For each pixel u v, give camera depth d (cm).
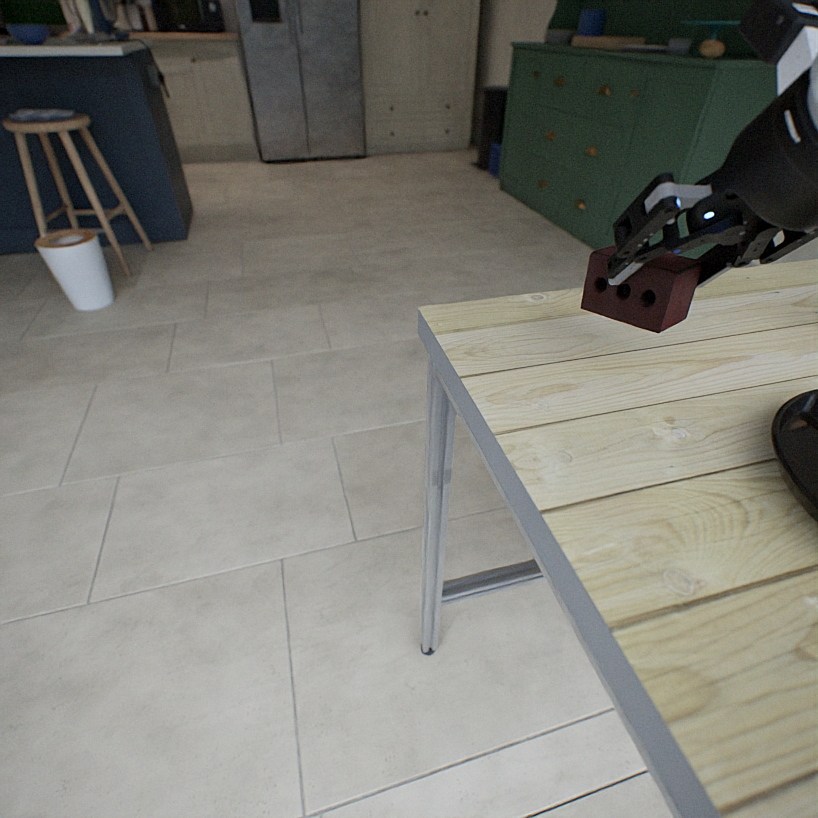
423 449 145.2
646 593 26.6
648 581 27.1
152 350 187.0
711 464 34.4
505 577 88.3
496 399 40.1
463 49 425.0
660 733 22.2
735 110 192.1
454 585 87.3
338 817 78.2
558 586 30.0
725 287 57.4
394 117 441.5
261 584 110.1
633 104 222.1
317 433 150.4
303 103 403.1
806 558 28.4
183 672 95.2
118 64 225.4
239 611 105.1
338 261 257.0
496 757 84.7
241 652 98.3
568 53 260.2
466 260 259.6
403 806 79.3
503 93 375.8
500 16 409.5
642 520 30.5
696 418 38.4
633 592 26.6
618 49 242.6
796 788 19.9
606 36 292.9
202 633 101.3
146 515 125.1
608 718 89.6
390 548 118.0
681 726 21.6
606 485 32.7
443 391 56.8
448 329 49.0
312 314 210.8
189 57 376.5
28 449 143.8
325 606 106.2
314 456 142.5
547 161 296.4
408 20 401.6
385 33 402.6
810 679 23.2
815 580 27.3
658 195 29.9
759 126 26.7
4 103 223.2
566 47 259.2
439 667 96.4
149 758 84.1
